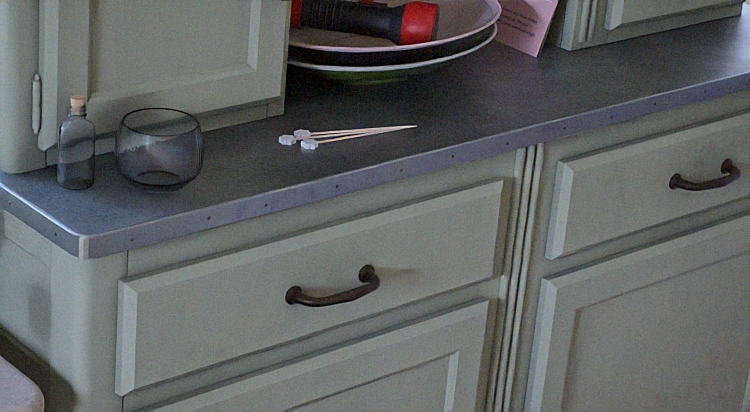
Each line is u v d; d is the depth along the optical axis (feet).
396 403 7.623
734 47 8.647
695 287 8.783
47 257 6.483
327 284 7.049
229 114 7.155
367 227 7.086
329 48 7.350
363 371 7.375
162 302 6.520
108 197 6.471
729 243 8.795
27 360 6.759
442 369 7.741
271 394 7.069
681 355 8.921
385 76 7.545
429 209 7.288
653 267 8.450
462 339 7.719
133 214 6.358
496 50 8.311
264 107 7.263
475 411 8.077
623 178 8.048
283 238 6.857
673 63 8.355
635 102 7.864
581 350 8.355
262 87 7.121
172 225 6.385
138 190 6.549
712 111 8.428
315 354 7.217
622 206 8.119
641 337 8.637
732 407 9.418
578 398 8.479
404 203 7.250
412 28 7.695
